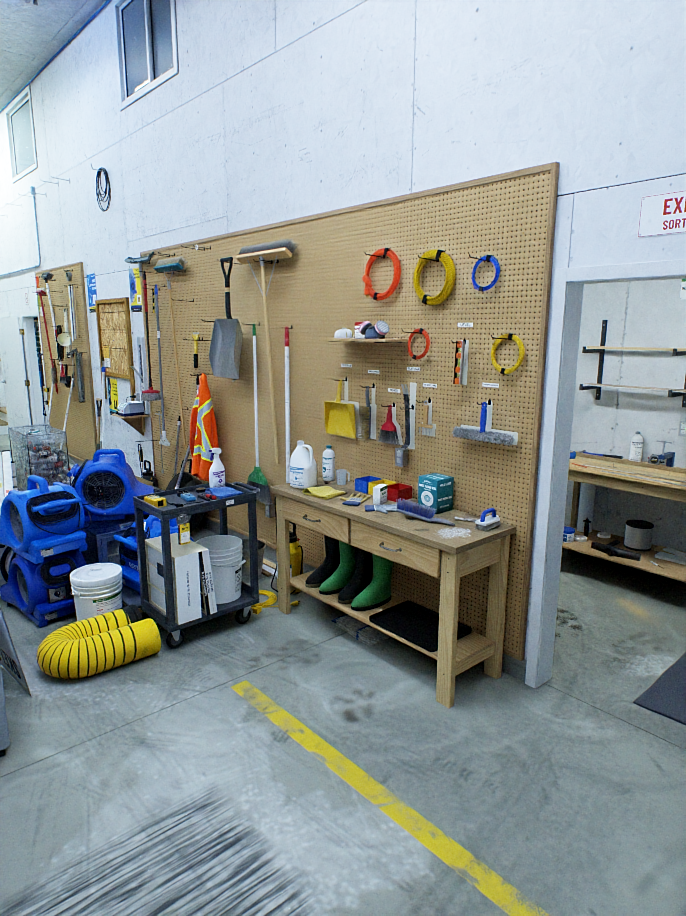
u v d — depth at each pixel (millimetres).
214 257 5030
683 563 4348
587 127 2663
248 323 4790
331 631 3869
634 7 2459
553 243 2844
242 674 3387
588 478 4482
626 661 3522
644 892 2078
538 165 2820
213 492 3824
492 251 3070
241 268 4758
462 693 3212
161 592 3716
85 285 7330
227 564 3814
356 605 3644
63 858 2210
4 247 9701
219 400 5287
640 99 2489
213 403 5371
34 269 8711
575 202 2746
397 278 3519
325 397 4209
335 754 2750
